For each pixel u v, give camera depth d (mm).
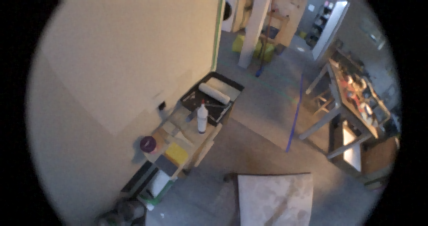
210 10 556
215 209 870
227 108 843
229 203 908
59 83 170
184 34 526
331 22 1964
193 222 785
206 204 890
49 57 114
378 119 911
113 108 400
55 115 181
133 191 828
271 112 1512
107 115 385
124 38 300
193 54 682
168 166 599
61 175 216
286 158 1178
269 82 1849
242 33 2951
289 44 3103
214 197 931
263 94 1678
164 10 356
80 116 273
